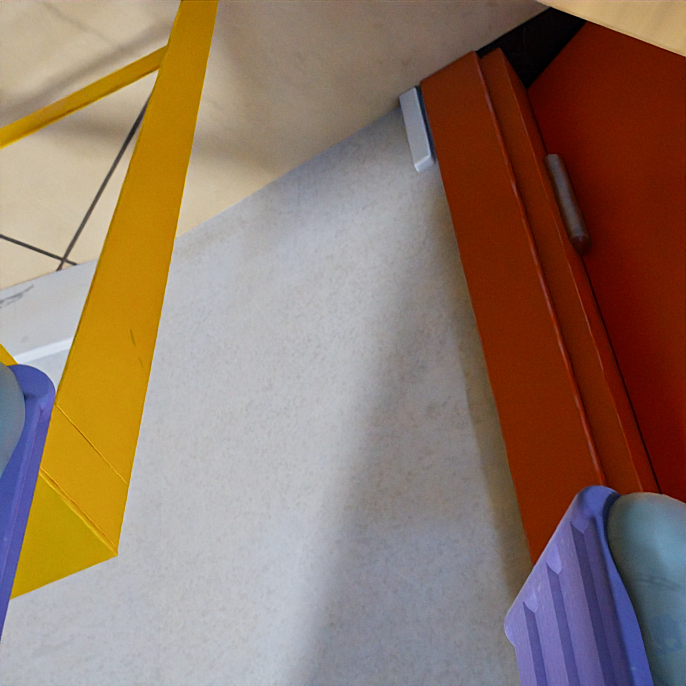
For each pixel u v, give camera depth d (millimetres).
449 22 1370
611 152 1243
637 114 1233
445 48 1388
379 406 1166
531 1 1362
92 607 1188
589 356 1066
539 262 1154
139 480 1276
